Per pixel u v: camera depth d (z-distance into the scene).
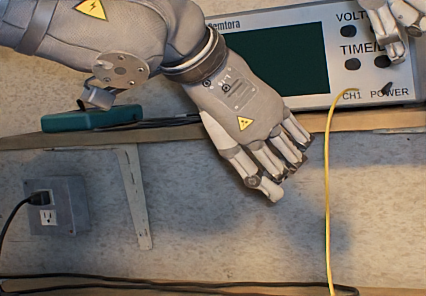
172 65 0.986
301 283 1.612
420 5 0.856
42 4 0.848
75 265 1.916
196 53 0.972
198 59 0.972
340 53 1.352
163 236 1.789
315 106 1.385
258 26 1.414
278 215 1.652
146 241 1.799
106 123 1.638
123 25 0.868
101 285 1.768
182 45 0.954
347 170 1.570
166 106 1.741
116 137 1.519
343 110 1.411
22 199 1.966
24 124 1.931
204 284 1.683
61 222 1.857
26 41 0.862
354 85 1.348
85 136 1.552
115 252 1.857
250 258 1.695
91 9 0.864
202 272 1.755
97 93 0.970
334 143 1.575
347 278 1.600
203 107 1.013
